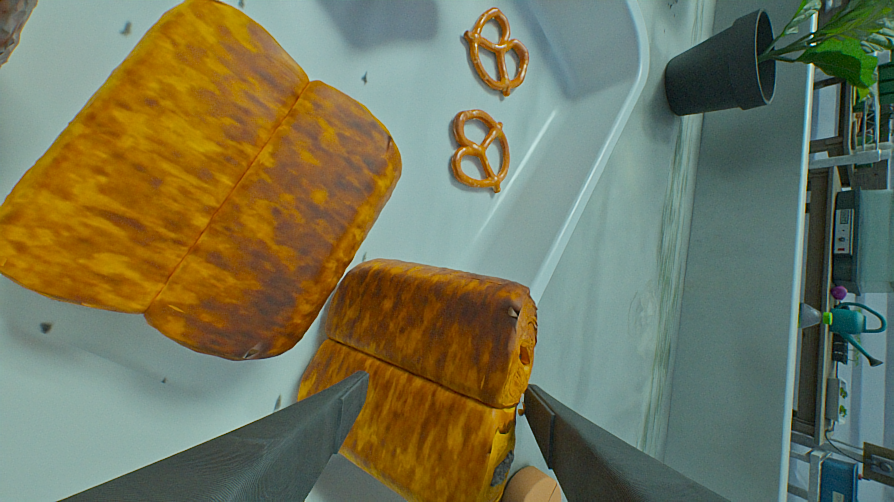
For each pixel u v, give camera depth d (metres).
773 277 0.355
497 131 0.209
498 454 0.097
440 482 0.098
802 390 1.775
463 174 0.193
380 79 0.168
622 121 0.216
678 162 0.402
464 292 0.116
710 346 0.382
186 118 0.089
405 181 0.177
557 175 0.211
